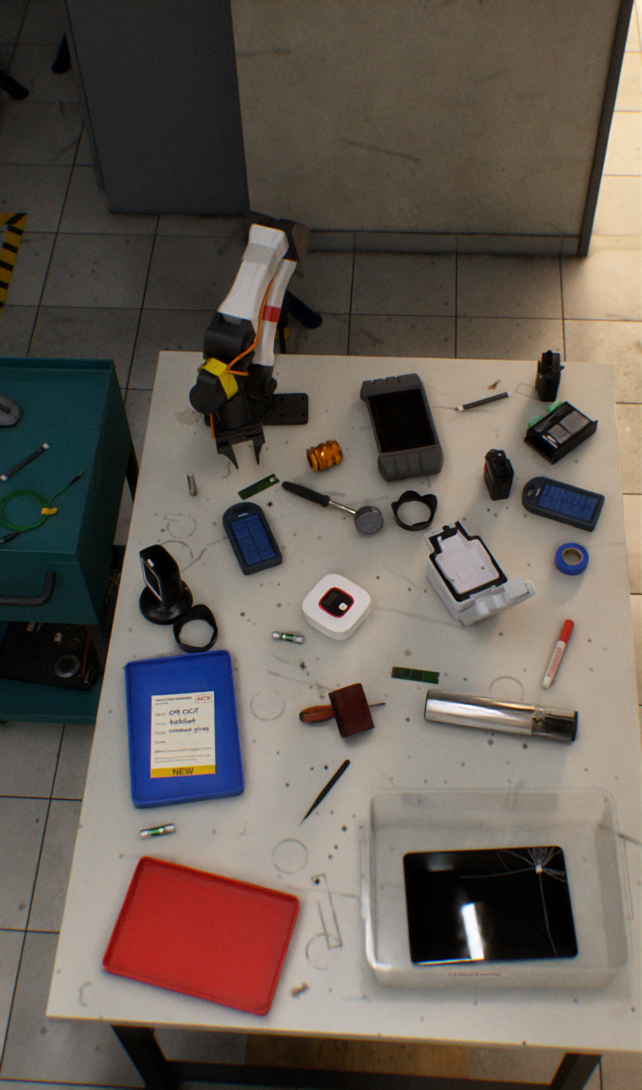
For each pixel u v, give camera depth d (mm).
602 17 3286
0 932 2867
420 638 2313
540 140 3603
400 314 3821
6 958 2835
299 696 2259
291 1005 1977
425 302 3843
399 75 3463
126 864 2106
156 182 3983
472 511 2457
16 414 2621
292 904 2058
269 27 3372
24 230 4066
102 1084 2688
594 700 2236
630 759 2175
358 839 2115
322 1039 2544
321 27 3362
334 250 3971
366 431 2570
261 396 2494
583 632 2308
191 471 2531
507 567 2387
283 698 2258
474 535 2362
